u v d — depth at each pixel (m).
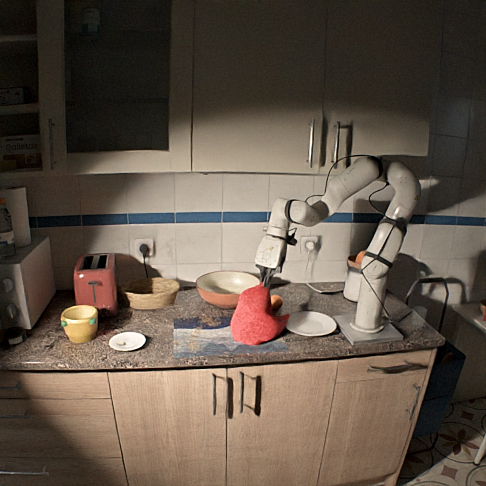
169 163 1.336
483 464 1.927
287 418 1.491
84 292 1.449
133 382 1.325
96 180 1.624
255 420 1.469
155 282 1.744
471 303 2.162
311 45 1.266
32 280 1.398
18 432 1.326
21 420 1.309
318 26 1.244
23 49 1.263
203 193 1.724
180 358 1.281
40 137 1.359
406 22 1.277
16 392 1.267
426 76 1.362
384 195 1.865
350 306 1.701
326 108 1.354
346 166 1.441
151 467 1.476
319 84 1.319
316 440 1.562
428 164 1.846
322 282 1.955
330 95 1.339
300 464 1.599
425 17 1.279
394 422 1.608
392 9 1.253
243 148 1.359
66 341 1.335
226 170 1.377
